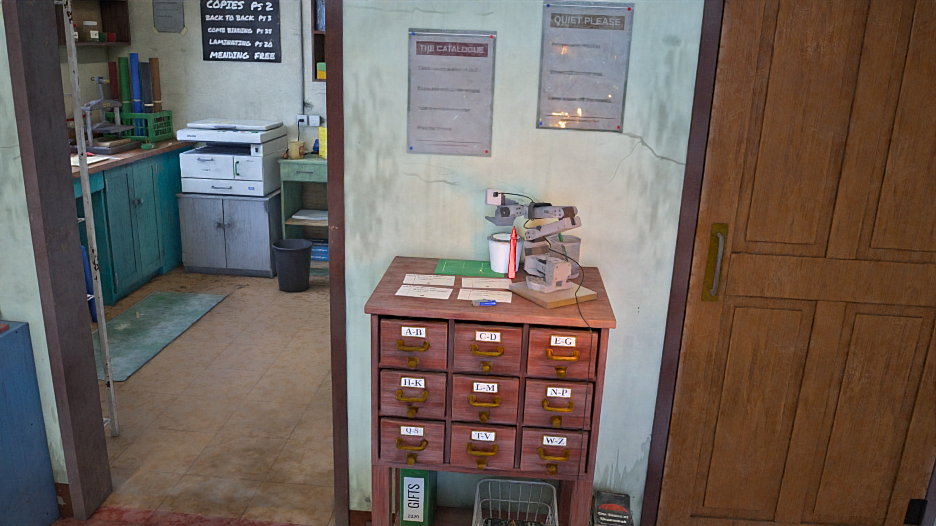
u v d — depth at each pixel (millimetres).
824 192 1870
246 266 4823
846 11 1733
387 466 1739
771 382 2027
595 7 1779
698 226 1910
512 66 1835
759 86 1806
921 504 2098
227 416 3048
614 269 1970
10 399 2085
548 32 1802
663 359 2024
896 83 1778
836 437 2061
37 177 2008
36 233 2056
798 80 1788
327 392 3299
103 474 2433
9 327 2105
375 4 1816
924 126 1796
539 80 1840
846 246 1895
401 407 1674
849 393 2019
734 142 1840
